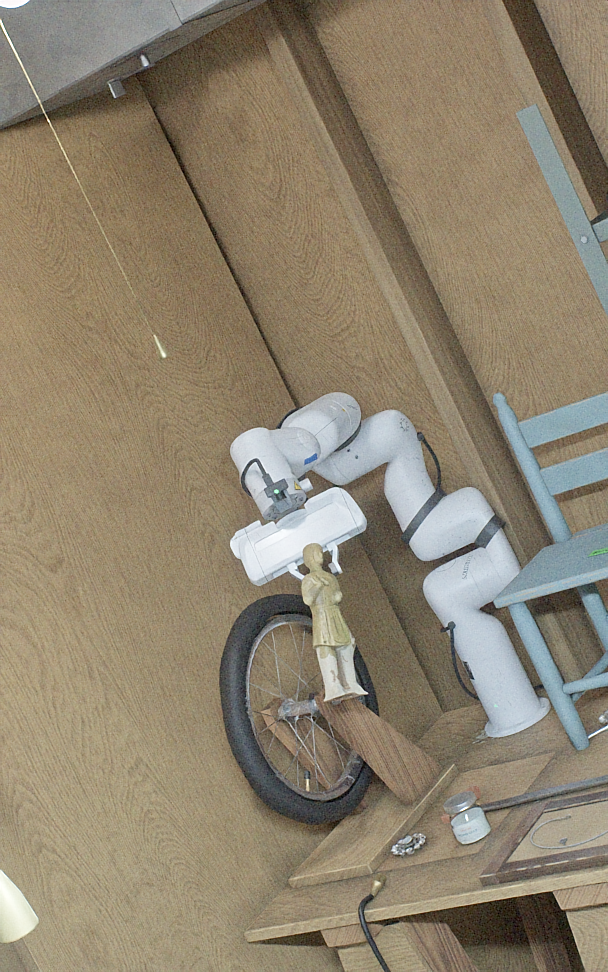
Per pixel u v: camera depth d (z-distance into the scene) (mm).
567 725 3172
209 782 3176
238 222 3679
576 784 3012
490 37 3286
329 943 3032
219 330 3524
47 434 3102
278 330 3728
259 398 3562
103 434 3205
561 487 3266
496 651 3396
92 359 3235
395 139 3448
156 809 3064
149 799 3058
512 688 3406
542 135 2741
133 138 3481
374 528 3794
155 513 3253
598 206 3204
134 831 3013
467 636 3391
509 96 3310
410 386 3629
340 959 3311
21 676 2917
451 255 3481
